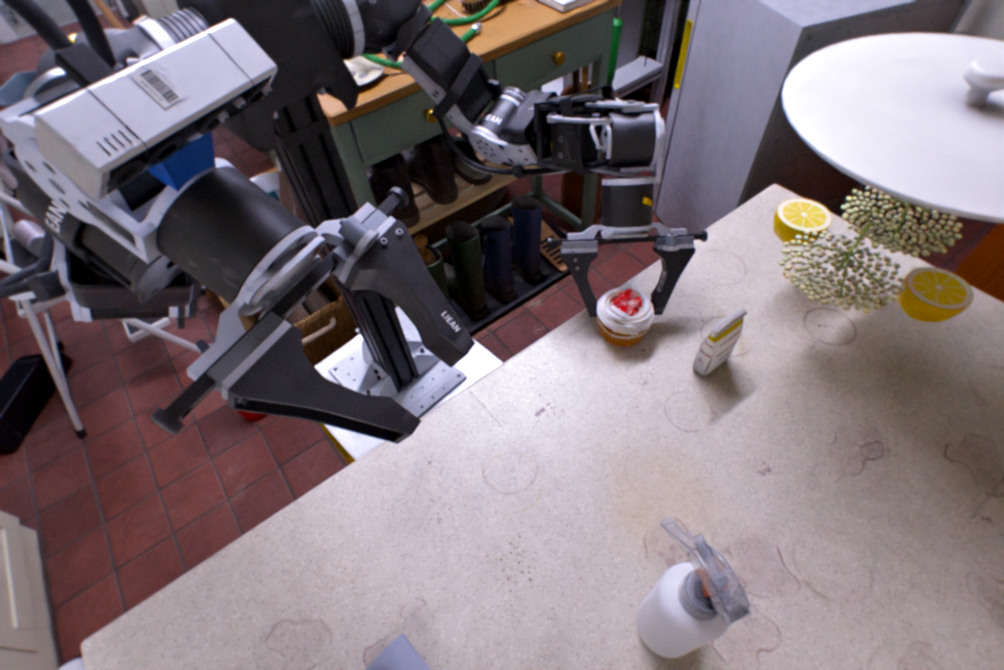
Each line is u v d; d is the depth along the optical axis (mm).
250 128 557
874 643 421
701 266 685
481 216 2064
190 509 1478
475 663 433
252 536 512
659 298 600
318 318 1499
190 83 200
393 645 426
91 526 1469
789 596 446
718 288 660
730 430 542
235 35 215
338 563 490
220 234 234
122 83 186
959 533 466
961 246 1861
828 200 1678
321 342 1580
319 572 487
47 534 1465
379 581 478
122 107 184
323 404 239
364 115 1085
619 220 562
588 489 516
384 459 551
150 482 1538
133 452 1604
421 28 626
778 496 498
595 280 1894
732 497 500
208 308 1955
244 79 214
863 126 410
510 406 579
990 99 414
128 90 186
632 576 465
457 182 1490
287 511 525
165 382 1758
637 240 588
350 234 269
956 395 547
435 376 1109
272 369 234
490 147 691
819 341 601
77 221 285
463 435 562
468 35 1170
